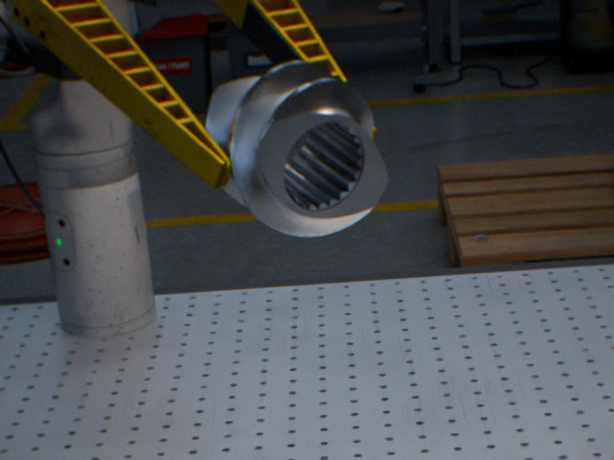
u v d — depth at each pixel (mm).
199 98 5461
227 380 1239
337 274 3752
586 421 1122
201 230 4166
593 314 1322
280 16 621
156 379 1251
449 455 1085
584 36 5628
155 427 1162
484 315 1343
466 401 1169
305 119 536
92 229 1304
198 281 3771
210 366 1269
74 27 571
